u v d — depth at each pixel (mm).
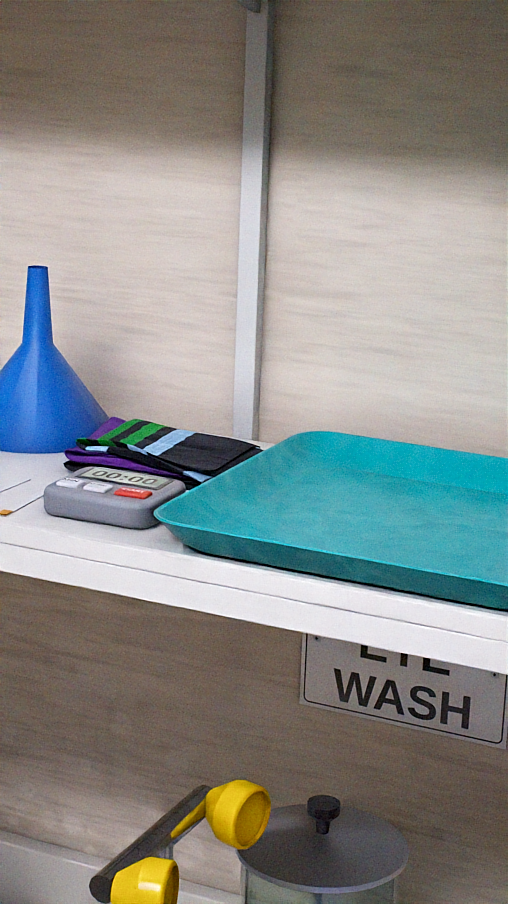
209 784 1365
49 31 1273
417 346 1207
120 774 1399
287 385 1256
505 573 991
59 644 1395
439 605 914
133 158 1267
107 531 1050
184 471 1133
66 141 1288
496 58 1138
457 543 1040
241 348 1252
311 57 1192
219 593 967
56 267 1316
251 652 1321
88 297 1310
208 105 1233
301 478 1160
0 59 1296
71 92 1277
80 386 1245
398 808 1297
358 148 1192
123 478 1096
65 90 1278
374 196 1195
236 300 1258
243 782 1038
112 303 1303
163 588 982
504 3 1127
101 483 1079
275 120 1213
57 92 1282
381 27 1166
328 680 1296
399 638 926
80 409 1231
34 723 1424
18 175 1312
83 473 1105
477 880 1283
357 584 976
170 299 1281
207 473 1131
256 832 1047
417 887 1306
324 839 1152
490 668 907
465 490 1147
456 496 1133
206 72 1227
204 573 968
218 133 1234
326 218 1214
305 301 1235
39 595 1393
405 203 1187
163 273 1279
